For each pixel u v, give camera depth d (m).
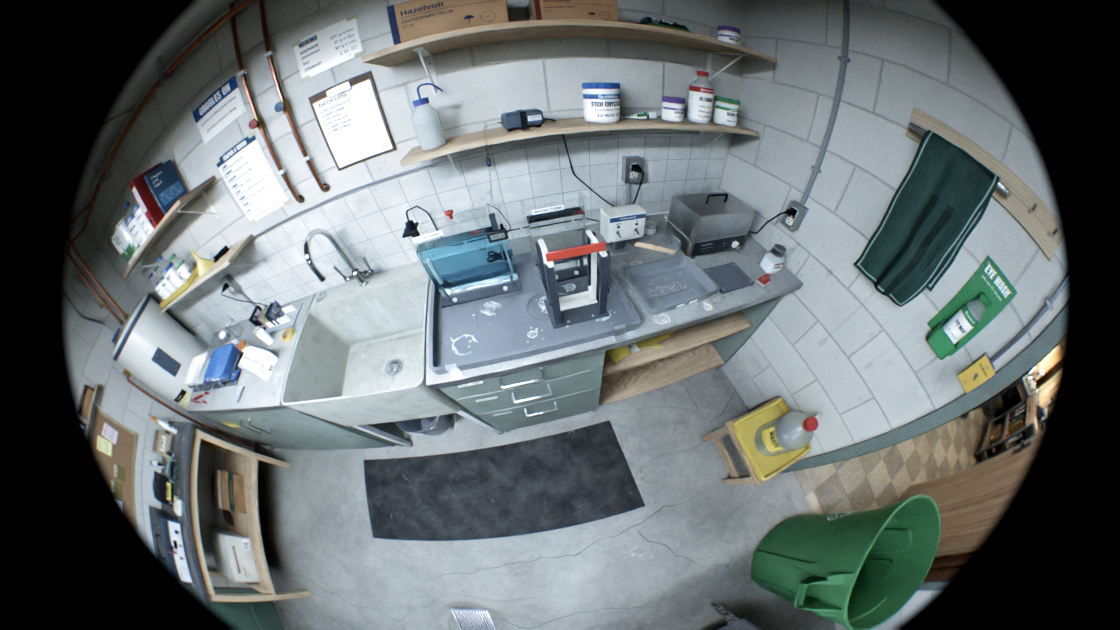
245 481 0.665
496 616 0.567
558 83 0.652
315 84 0.398
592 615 0.579
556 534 0.951
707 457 1.164
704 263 0.920
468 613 0.563
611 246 1.009
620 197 1.060
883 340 0.509
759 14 0.379
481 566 0.805
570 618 0.569
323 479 1.053
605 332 0.707
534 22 0.358
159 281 0.362
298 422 0.746
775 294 0.801
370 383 0.980
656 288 0.844
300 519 0.791
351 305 0.968
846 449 0.610
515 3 0.398
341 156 0.618
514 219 1.024
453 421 1.412
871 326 0.556
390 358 1.068
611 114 0.651
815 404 0.823
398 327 1.136
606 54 0.589
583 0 0.335
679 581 0.679
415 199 0.837
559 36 0.503
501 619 0.553
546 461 1.237
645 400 1.446
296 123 0.462
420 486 1.116
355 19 0.283
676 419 1.345
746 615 0.390
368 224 0.843
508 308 0.823
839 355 0.702
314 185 0.651
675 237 0.964
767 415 0.973
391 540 0.852
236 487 0.569
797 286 0.819
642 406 1.423
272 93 0.336
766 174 0.836
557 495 1.102
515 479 1.170
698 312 0.770
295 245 0.773
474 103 0.645
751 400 1.274
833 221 0.627
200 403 0.505
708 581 0.642
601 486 1.123
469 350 0.725
